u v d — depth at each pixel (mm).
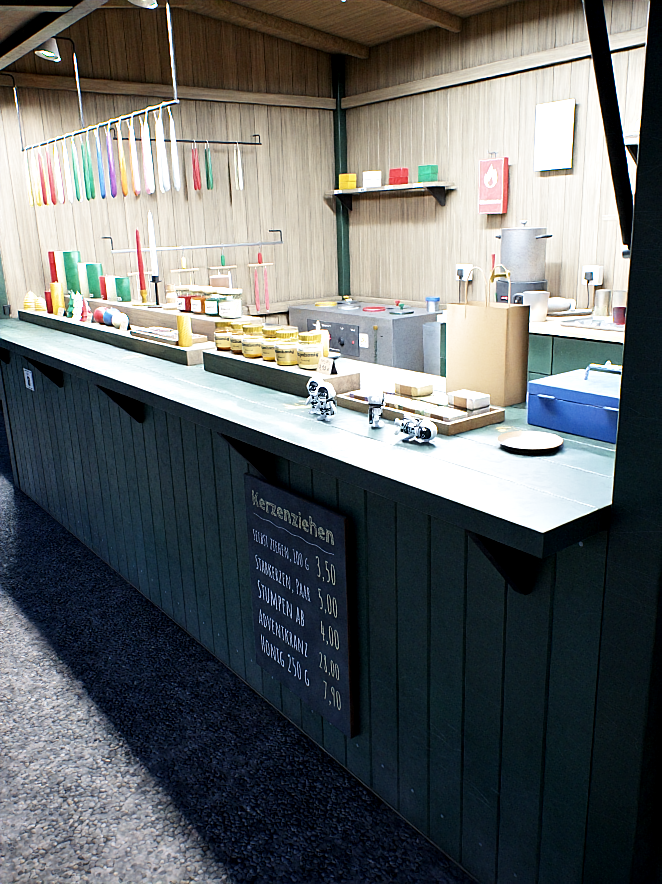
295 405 1789
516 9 3665
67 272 3553
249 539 1991
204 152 4319
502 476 1254
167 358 2444
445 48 4053
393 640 1620
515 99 3768
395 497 1265
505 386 1694
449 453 1385
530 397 1538
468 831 1542
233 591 2198
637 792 1177
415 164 4391
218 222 4461
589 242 3596
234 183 4472
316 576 1761
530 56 3613
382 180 4634
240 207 4527
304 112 4662
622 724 1174
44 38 2438
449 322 1786
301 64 4583
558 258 3749
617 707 1175
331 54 4696
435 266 4421
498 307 1760
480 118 3961
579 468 1279
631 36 3210
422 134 4303
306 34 4228
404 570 1541
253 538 1972
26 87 3684
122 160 2639
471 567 1385
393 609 1599
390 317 4122
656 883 1305
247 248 4612
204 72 4224
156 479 2497
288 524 1816
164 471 2428
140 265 2956
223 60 4277
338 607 1712
